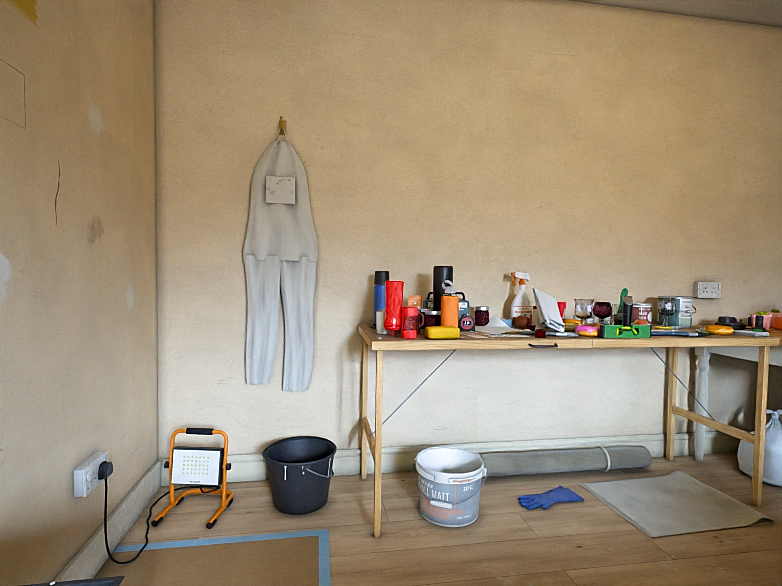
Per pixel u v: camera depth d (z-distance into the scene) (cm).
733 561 157.4
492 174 227.1
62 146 127.2
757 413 195.8
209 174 204.5
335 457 218.8
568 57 230.9
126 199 169.7
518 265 231.8
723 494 199.3
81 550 137.9
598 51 233.6
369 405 222.1
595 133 235.5
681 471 223.1
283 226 200.5
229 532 169.8
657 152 242.1
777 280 258.9
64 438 129.4
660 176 243.1
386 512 185.8
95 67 145.7
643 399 247.9
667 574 149.7
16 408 108.7
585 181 235.9
